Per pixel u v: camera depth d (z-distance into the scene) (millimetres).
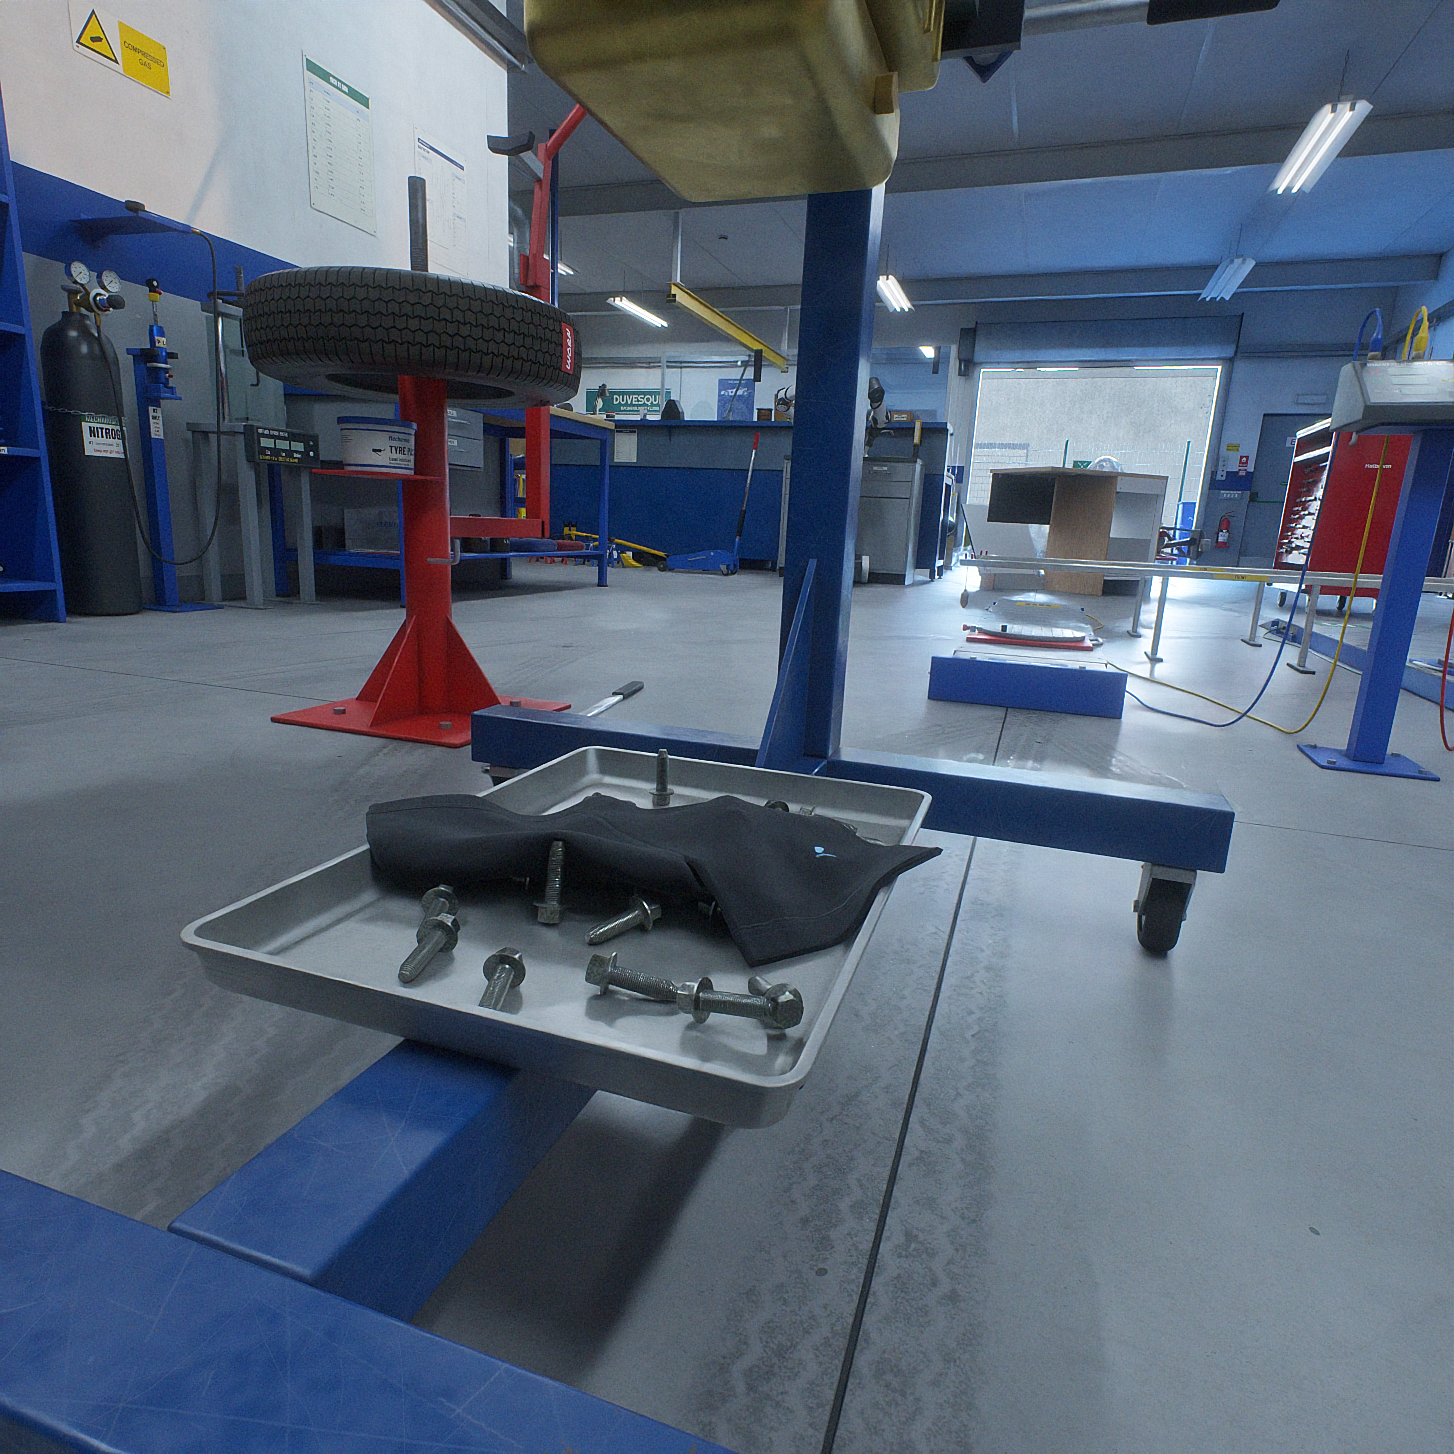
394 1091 372
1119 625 4323
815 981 472
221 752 1451
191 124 3278
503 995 430
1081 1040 736
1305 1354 462
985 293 11463
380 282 1358
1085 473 6223
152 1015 711
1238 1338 469
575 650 2721
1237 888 1078
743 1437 406
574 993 449
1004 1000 793
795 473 889
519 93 7035
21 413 2663
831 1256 507
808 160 600
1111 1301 487
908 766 919
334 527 3966
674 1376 432
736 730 1772
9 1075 632
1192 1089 678
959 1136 612
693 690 2169
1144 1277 504
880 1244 517
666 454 7803
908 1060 696
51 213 2876
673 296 8787
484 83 4779
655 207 8775
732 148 586
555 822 640
